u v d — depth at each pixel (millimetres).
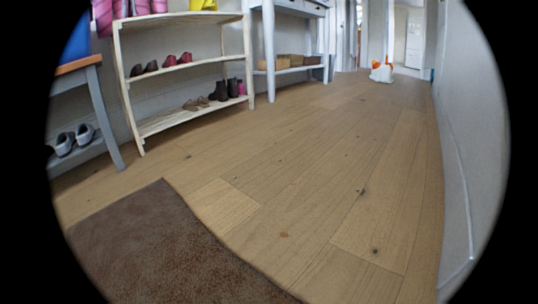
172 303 239
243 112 1144
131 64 769
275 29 1485
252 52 1279
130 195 487
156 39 826
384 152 699
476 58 355
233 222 441
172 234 385
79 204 424
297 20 1653
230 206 490
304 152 723
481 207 211
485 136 268
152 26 720
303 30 1769
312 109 1158
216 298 263
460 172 366
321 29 2654
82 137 475
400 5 4900
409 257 308
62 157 414
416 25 4503
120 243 334
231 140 827
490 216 171
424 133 843
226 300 260
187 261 327
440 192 464
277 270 328
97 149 720
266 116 1069
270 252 367
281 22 1507
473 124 356
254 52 1404
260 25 1352
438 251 298
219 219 448
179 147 784
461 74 532
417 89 1927
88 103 640
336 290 278
